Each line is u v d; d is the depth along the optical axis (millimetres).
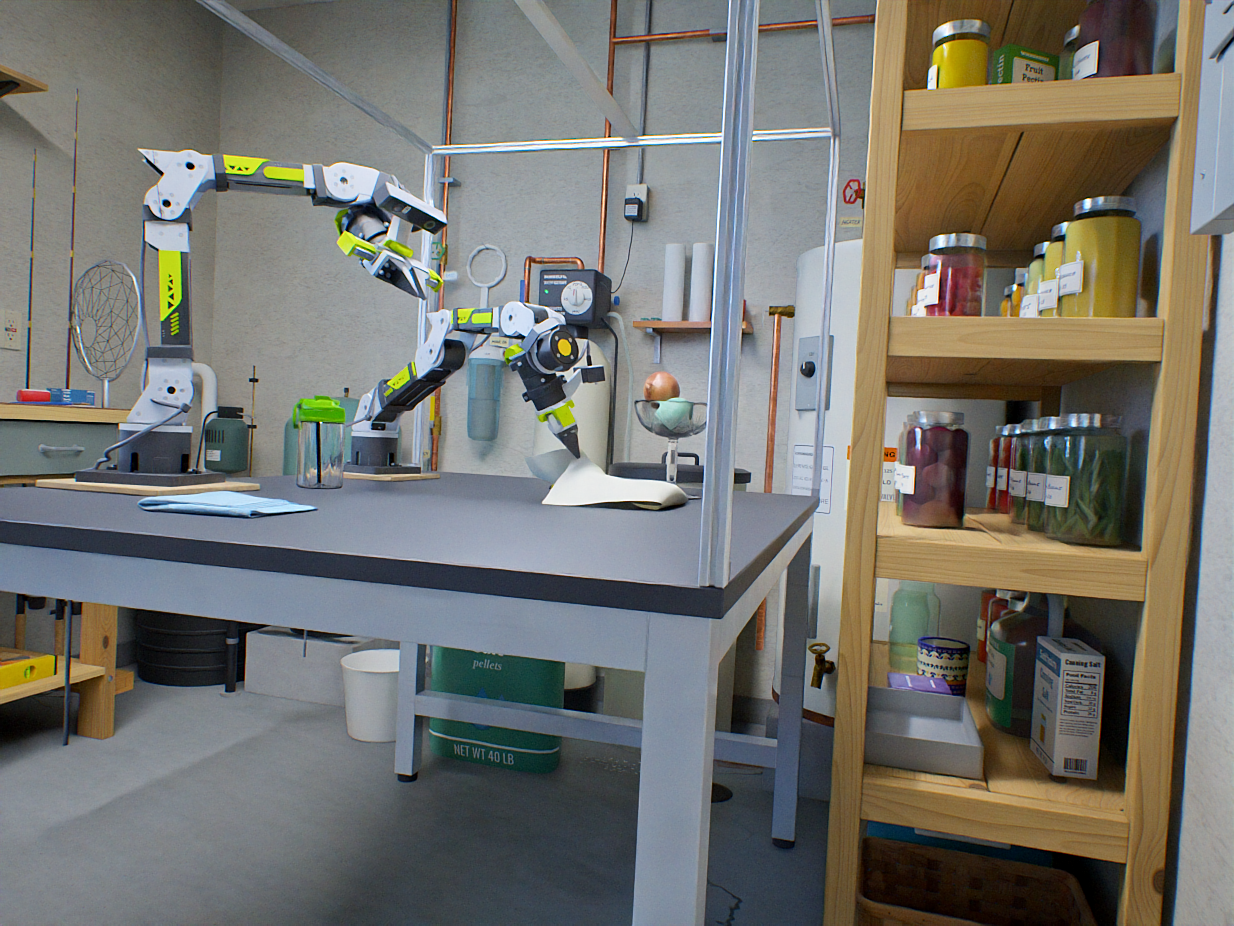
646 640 685
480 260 3066
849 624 1116
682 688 676
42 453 2137
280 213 3306
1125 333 1023
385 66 3165
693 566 765
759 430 2790
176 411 1241
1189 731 1008
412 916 1598
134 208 3027
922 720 1367
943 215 1586
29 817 1908
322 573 751
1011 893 1304
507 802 2110
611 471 2566
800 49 2735
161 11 3088
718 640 710
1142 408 1273
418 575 726
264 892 1654
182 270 1248
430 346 1623
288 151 3291
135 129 3012
